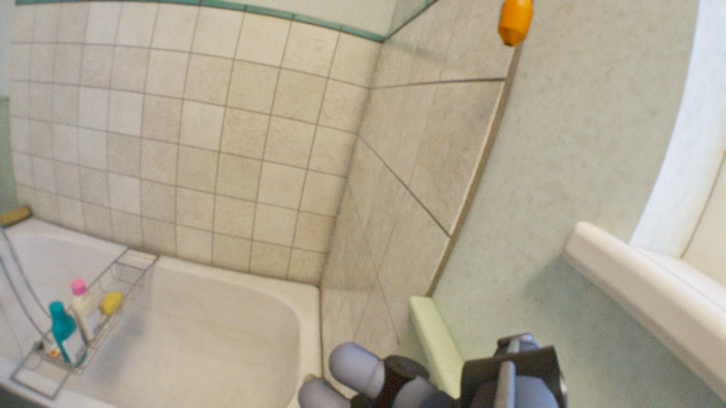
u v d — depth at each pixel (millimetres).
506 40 171
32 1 532
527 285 168
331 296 821
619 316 101
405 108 473
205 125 843
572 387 113
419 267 313
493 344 184
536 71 187
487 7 248
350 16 785
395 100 546
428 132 359
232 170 910
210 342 1063
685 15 71
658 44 89
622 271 94
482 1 259
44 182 799
